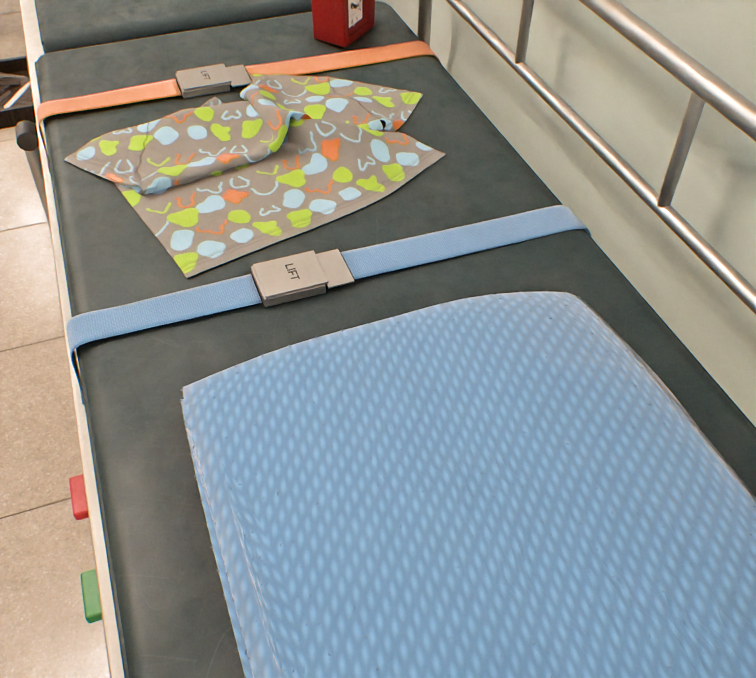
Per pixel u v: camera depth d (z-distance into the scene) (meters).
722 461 0.603
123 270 0.827
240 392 0.644
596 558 0.530
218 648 0.555
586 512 0.554
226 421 0.629
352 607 0.513
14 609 1.198
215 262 0.833
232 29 1.205
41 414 1.454
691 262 0.864
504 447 0.593
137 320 0.770
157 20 1.228
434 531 0.544
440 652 0.487
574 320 0.705
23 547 1.269
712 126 0.780
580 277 0.822
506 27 1.119
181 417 0.695
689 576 0.522
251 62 1.134
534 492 0.566
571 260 0.840
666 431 0.615
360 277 0.813
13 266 1.734
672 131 0.839
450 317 0.688
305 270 0.807
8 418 1.447
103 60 1.137
